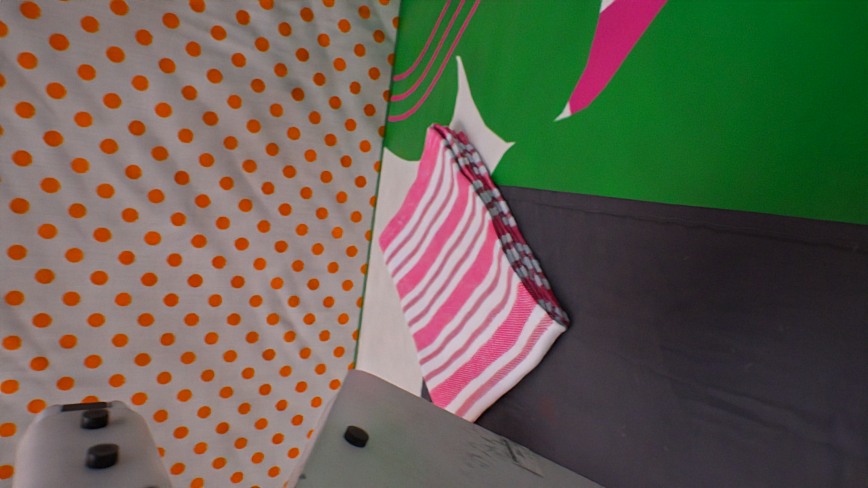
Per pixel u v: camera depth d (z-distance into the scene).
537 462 0.125
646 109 0.301
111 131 0.484
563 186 0.355
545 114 0.376
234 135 0.538
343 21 0.574
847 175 0.213
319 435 0.084
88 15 0.462
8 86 0.443
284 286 0.591
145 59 0.488
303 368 0.618
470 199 0.417
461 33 0.486
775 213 0.236
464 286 0.430
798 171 0.229
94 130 0.478
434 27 0.534
